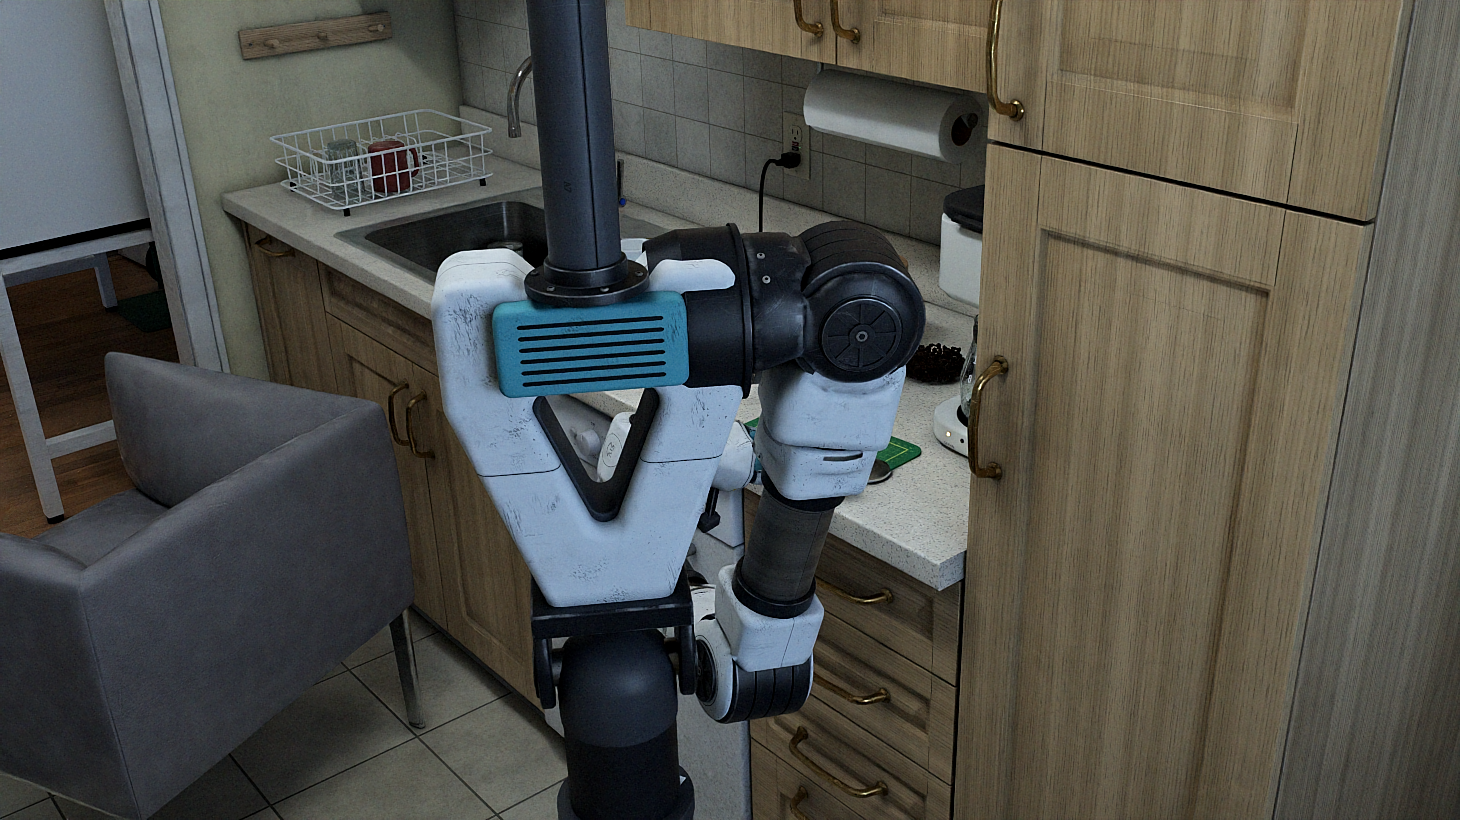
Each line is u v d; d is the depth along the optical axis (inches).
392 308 106.09
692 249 40.59
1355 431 48.97
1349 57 43.45
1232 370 50.23
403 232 113.56
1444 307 50.65
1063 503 58.29
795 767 80.35
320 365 121.48
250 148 123.64
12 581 80.03
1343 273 45.68
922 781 71.37
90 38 131.63
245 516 88.40
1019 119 54.07
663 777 46.89
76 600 78.29
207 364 126.71
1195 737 56.74
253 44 120.35
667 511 42.79
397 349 106.93
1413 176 45.71
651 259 40.66
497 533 102.69
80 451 159.45
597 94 36.65
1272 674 52.54
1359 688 57.06
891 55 73.13
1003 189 55.79
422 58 131.58
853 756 75.82
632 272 39.57
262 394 102.12
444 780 105.43
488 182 124.20
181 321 125.33
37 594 79.43
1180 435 52.67
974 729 66.96
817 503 45.01
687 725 87.81
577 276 38.27
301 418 99.71
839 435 43.00
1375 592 54.92
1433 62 44.12
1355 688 56.76
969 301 68.89
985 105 85.36
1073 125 52.28
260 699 92.17
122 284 212.55
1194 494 52.96
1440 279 49.65
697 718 86.56
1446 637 62.11
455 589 111.89
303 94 125.23
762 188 98.76
